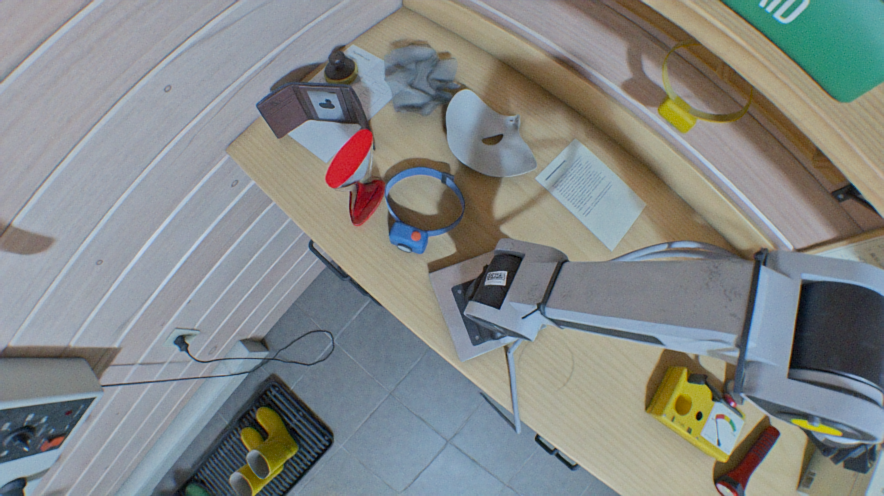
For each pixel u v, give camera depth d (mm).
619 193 561
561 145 582
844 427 104
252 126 578
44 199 322
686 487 428
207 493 1064
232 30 422
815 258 139
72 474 651
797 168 361
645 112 510
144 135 412
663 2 187
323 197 543
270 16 458
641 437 453
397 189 549
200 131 501
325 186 548
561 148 581
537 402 468
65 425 438
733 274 155
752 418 457
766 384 131
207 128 510
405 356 1317
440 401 1274
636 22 397
